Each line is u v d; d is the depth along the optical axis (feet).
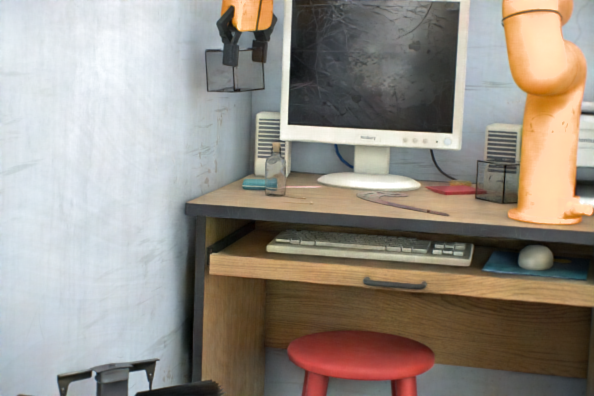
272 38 8.507
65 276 5.504
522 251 6.986
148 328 6.706
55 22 5.206
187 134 7.165
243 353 8.105
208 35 7.449
